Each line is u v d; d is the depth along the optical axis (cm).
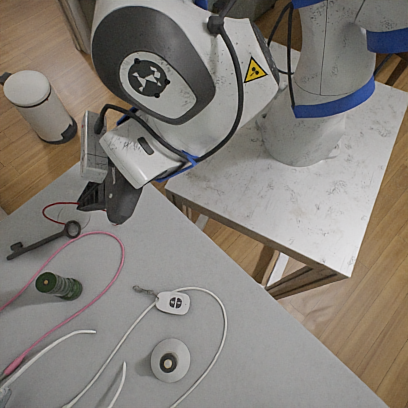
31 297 53.3
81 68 167.2
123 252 56.2
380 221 142.4
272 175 64.1
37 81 128.5
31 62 167.1
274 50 76.3
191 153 35.7
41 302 53.0
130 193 39.8
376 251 137.3
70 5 146.4
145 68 25.6
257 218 60.6
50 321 52.0
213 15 27.7
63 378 49.2
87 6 153.6
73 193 60.3
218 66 28.0
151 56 24.8
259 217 60.7
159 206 60.0
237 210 61.0
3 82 128.6
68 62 168.3
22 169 144.9
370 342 124.0
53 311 52.6
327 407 49.2
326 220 61.0
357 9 36.5
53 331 51.5
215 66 27.9
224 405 48.7
